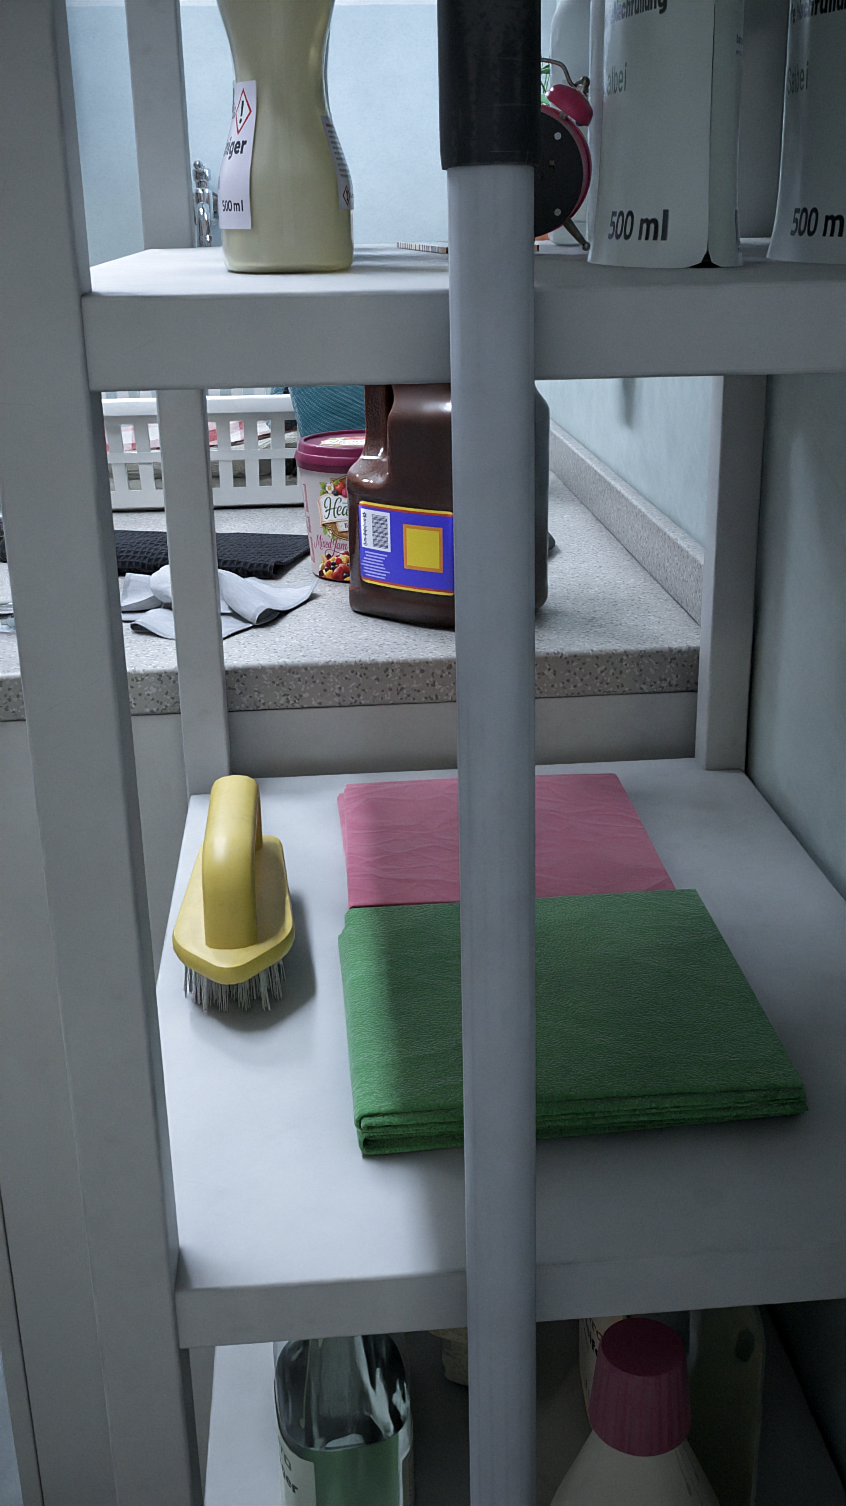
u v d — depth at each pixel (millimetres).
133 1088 525
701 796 1013
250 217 542
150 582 1160
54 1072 1145
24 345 437
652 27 533
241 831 759
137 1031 518
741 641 1028
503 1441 537
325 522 1250
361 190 2445
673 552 1187
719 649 1029
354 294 443
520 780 467
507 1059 493
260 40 534
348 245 561
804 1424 957
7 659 1067
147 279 526
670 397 1247
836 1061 701
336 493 1234
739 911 849
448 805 971
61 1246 1199
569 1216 597
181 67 879
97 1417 1261
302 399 1446
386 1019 704
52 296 433
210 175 2371
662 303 451
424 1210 602
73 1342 1233
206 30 2344
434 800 980
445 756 1085
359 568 1152
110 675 474
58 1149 1168
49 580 461
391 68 2387
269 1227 593
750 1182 616
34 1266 1204
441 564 1100
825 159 560
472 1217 516
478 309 424
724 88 528
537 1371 1004
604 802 975
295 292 442
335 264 555
